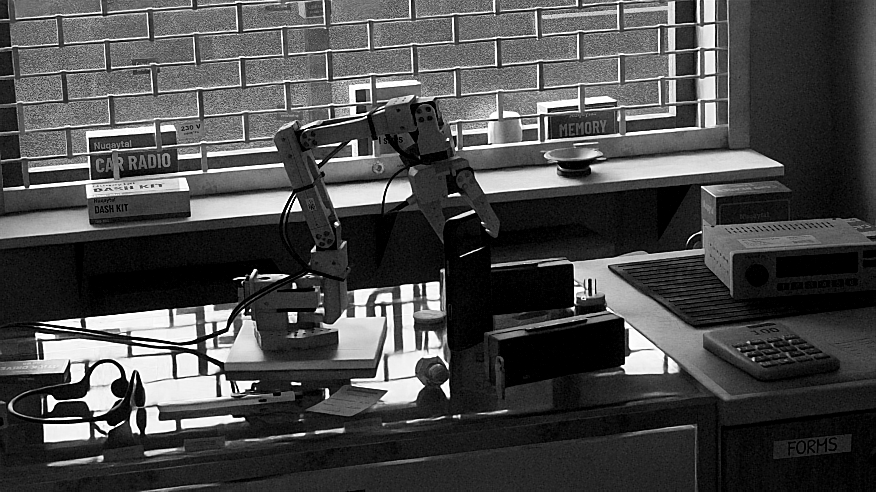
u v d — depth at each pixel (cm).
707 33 543.7
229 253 521.5
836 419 241.9
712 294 276.5
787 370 244.0
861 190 537.8
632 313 271.1
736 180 549.0
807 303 271.1
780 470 241.6
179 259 518.9
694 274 285.9
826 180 555.0
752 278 272.0
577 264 294.3
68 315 515.5
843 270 274.3
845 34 538.2
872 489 245.0
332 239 255.6
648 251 547.6
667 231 547.6
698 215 548.7
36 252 510.3
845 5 536.6
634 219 544.7
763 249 273.8
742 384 242.9
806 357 246.3
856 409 242.0
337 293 257.4
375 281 532.0
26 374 251.7
